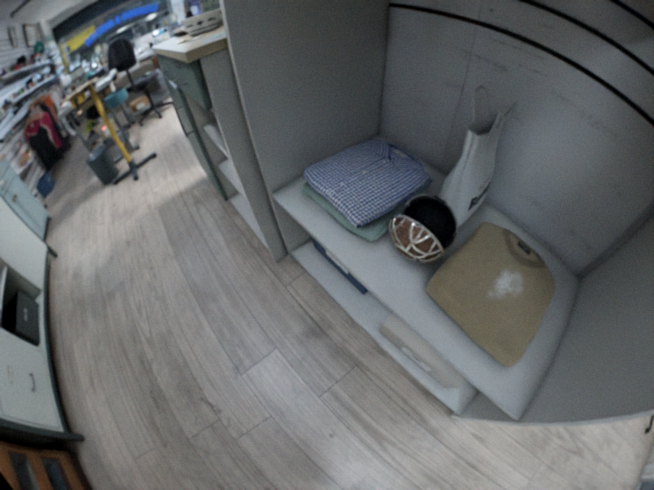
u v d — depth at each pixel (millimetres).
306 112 641
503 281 499
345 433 689
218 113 510
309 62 535
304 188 715
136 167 1570
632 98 222
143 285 1005
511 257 540
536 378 409
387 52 669
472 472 550
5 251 490
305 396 770
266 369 824
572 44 272
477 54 473
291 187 764
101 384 670
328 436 682
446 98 633
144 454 529
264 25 393
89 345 771
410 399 756
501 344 420
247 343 881
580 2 188
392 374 816
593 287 444
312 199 713
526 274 509
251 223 1116
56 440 362
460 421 686
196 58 375
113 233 1203
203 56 383
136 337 844
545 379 393
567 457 472
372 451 645
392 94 772
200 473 539
